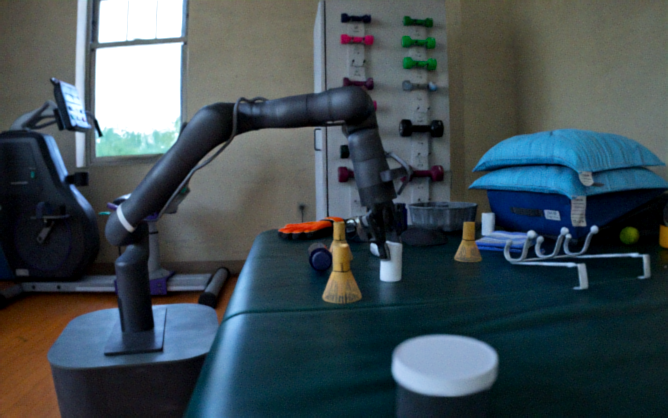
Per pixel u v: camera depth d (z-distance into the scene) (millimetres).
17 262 2251
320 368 483
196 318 1237
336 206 2044
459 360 352
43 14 2639
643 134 1677
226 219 2996
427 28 2012
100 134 2580
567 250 1039
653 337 497
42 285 2292
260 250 1241
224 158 2950
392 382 450
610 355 463
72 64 2715
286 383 446
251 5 2856
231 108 920
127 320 1071
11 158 2182
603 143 1174
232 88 2905
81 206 2315
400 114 2039
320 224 1507
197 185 2943
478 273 917
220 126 875
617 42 1777
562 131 1237
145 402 925
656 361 437
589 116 2052
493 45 2742
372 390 436
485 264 1001
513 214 1464
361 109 818
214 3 2817
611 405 357
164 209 1004
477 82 2753
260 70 2918
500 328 595
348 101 814
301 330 604
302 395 421
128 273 1058
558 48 2260
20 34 2629
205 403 405
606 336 520
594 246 1166
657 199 1276
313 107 847
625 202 1219
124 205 1012
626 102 1767
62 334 1048
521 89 2724
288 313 675
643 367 426
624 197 1216
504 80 2778
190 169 940
